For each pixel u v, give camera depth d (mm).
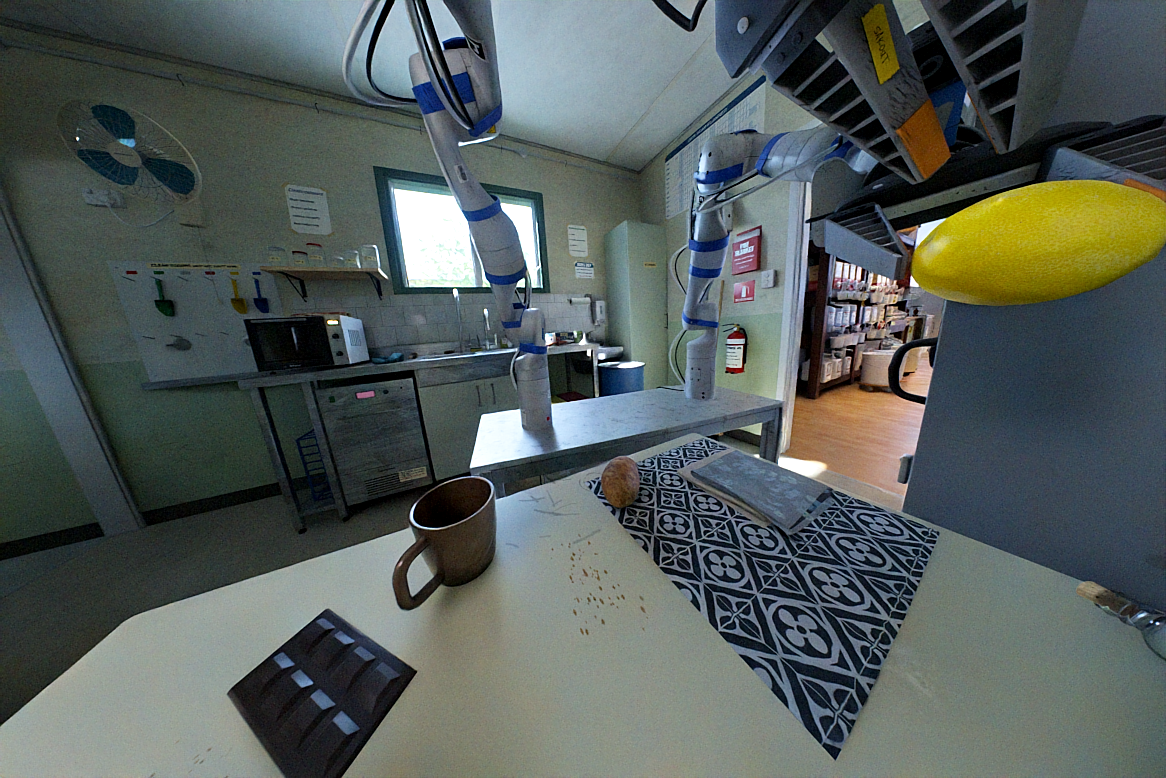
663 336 2482
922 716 135
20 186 1049
